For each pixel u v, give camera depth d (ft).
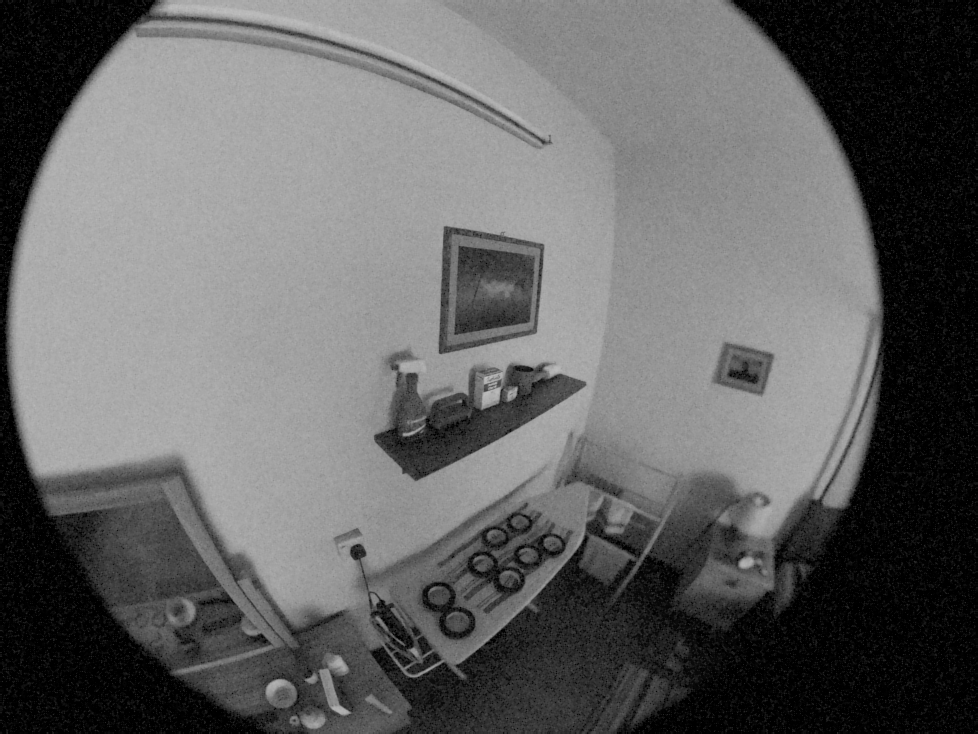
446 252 2.537
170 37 0.747
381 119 1.898
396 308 2.387
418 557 3.321
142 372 1.216
